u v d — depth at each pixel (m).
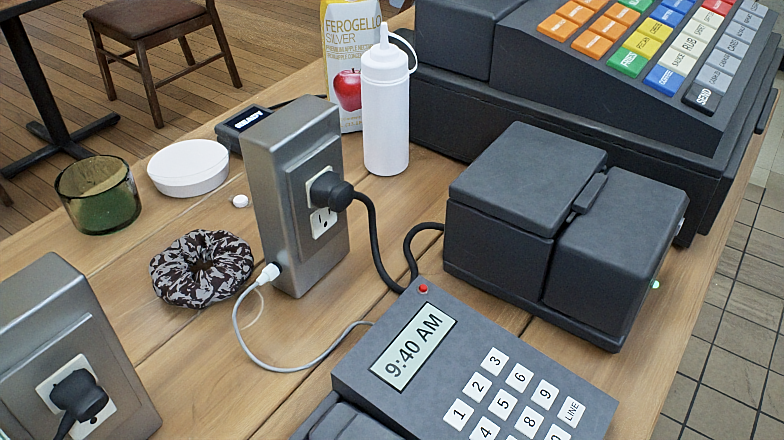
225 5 3.734
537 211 0.511
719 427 1.490
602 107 0.624
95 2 3.820
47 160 2.433
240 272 0.591
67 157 2.448
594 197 0.528
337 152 0.541
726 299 1.821
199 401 0.508
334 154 0.538
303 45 3.258
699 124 0.571
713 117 0.577
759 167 2.355
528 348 0.497
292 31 3.406
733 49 0.674
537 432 0.445
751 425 1.492
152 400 0.509
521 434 0.442
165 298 0.574
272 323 0.574
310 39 3.318
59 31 3.465
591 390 0.476
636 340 0.554
